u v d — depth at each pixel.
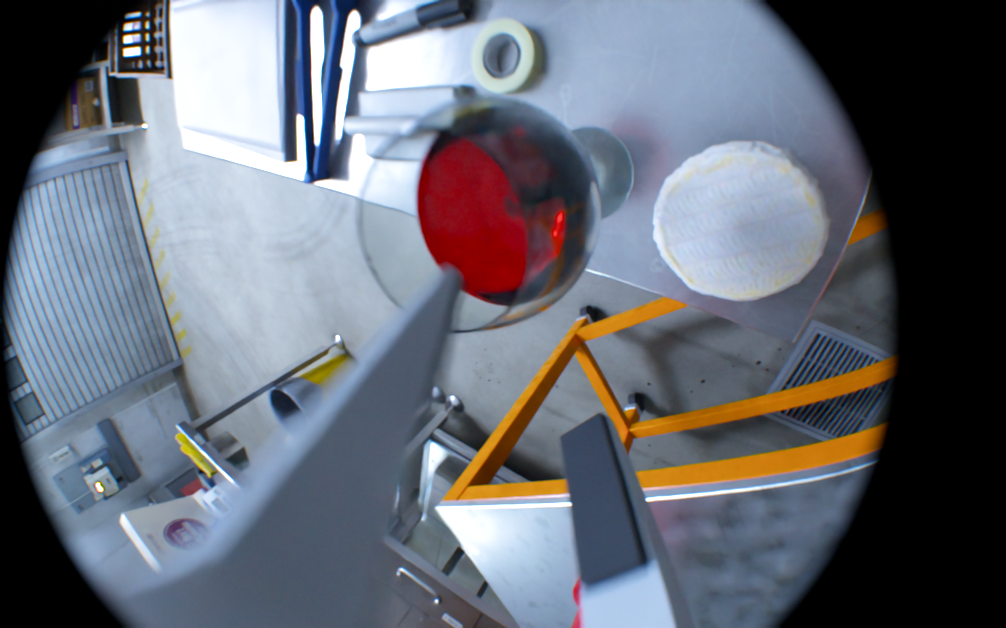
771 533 0.330
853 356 0.966
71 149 2.431
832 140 0.212
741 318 0.291
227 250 2.399
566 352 1.019
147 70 1.037
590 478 0.067
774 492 0.315
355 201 1.626
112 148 2.701
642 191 0.296
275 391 1.896
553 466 1.625
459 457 1.573
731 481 0.349
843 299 0.850
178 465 4.328
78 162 2.464
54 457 2.971
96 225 2.778
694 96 0.250
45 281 2.555
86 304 2.908
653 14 0.241
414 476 2.258
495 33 0.287
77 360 2.970
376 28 0.339
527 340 1.439
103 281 2.981
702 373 1.136
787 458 0.330
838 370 0.924
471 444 1.857
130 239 3.056
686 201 0.250
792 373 1.088
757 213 0.228
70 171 2.435
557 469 1.620
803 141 0.223
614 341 1.255
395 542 1.204
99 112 2.206
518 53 0.288
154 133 2.382
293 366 1.877
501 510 0.538
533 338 1.421
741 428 1.129
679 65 0.247
